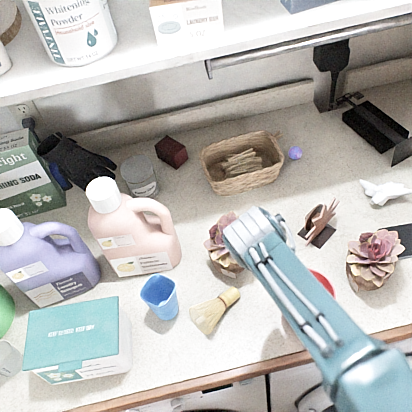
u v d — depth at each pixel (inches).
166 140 47.10
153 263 38.18
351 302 35.84
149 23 29.86
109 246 35.54
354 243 35.65
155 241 36.56
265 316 36.02
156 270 39.17
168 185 45.89
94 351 31.27
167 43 28.04
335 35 31.34
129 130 48.75
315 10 28.33
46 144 41.23
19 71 28.28
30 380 35.21
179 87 48.08
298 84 48.85
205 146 44.67
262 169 41.79
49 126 48.57
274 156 44.58
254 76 48.97
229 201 43.64
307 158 45.78
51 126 48.62
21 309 39.19
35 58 28.97
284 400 46.50
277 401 46.21
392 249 33.77
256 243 21.60
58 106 46.82
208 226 42.13
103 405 33.35
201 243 41.06
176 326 36.45
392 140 43.65
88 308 33.37
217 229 38.17
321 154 45.87
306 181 43.96
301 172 44.74
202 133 49.98
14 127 47.74
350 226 40.19
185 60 27.53
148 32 29.19
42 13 25.01
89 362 31.81
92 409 33.27
